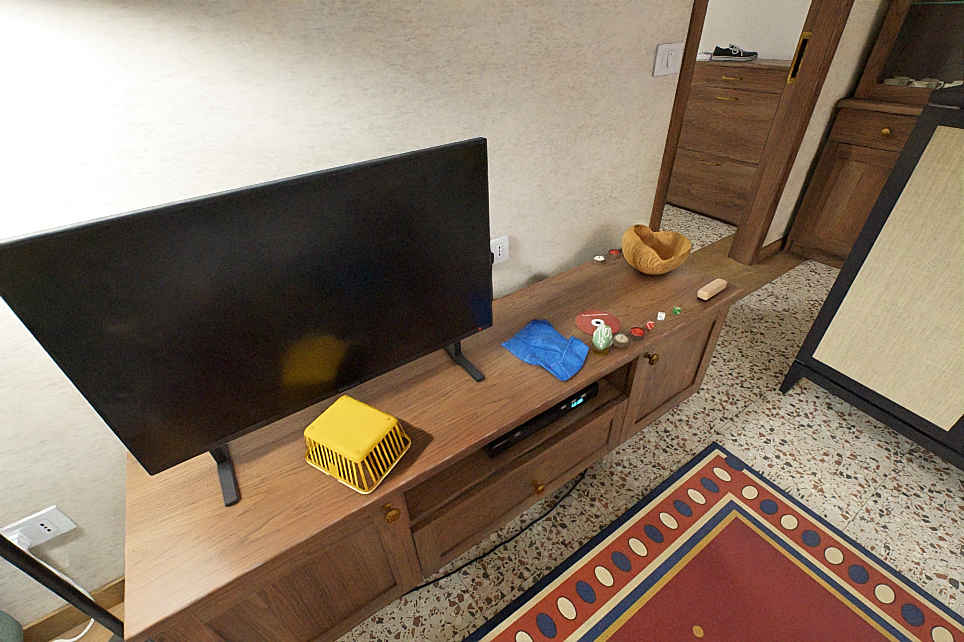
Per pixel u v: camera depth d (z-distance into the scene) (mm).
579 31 1053
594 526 1203
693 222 2813
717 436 1430
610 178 1373
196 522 732
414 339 932
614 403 1172
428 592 1084
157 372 667
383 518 780
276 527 718
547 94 1089
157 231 579
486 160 817
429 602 1065
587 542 1162
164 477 808
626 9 1099
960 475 1270
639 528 1186
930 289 1107
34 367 761
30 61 589
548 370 992
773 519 1187
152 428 704
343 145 875
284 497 763
